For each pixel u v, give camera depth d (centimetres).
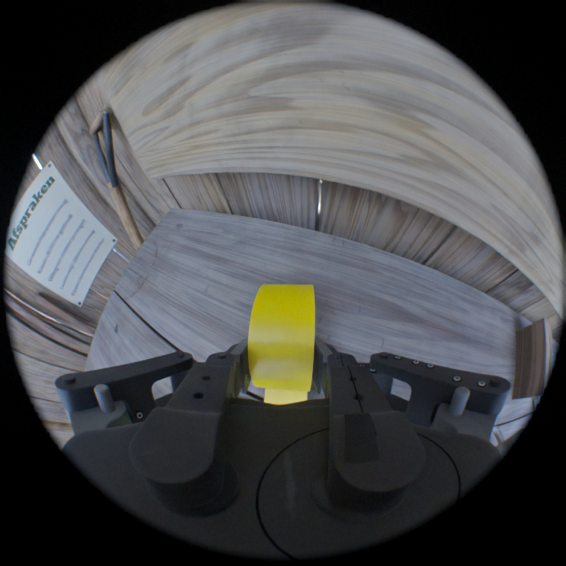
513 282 12.0
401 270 17.5
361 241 26.0
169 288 19.4
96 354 15.2
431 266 22.6
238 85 7.0
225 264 20.1
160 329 16.9
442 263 20.7
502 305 12.3
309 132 9.8
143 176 28.7
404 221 18.9
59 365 18.3
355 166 11.0
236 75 6.2
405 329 14.4
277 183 22.4
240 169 15.2
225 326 16.5
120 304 19.1
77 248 27.2
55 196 13.3
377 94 5.3
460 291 15.0
